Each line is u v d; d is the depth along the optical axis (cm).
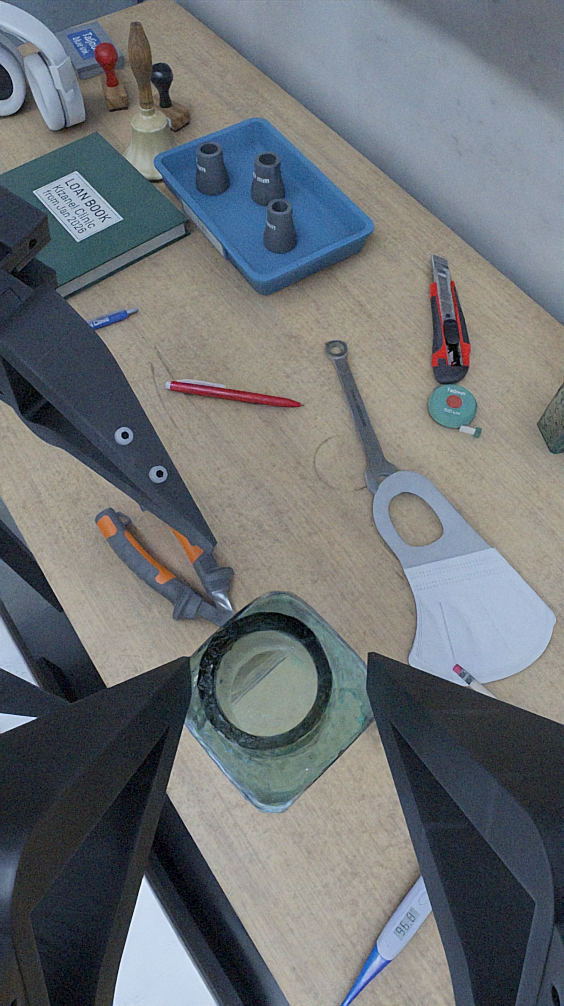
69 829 7.6
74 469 59.8
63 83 74.4
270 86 88.1
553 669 51.4
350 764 48.2
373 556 55.9
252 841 45.7
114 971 9.2
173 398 63.5
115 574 55.1
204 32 94.6
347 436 61.6
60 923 9.2
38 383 15.6
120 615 53.4
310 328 67.7
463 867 9.8
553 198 62.5
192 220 74.2
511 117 61.5
